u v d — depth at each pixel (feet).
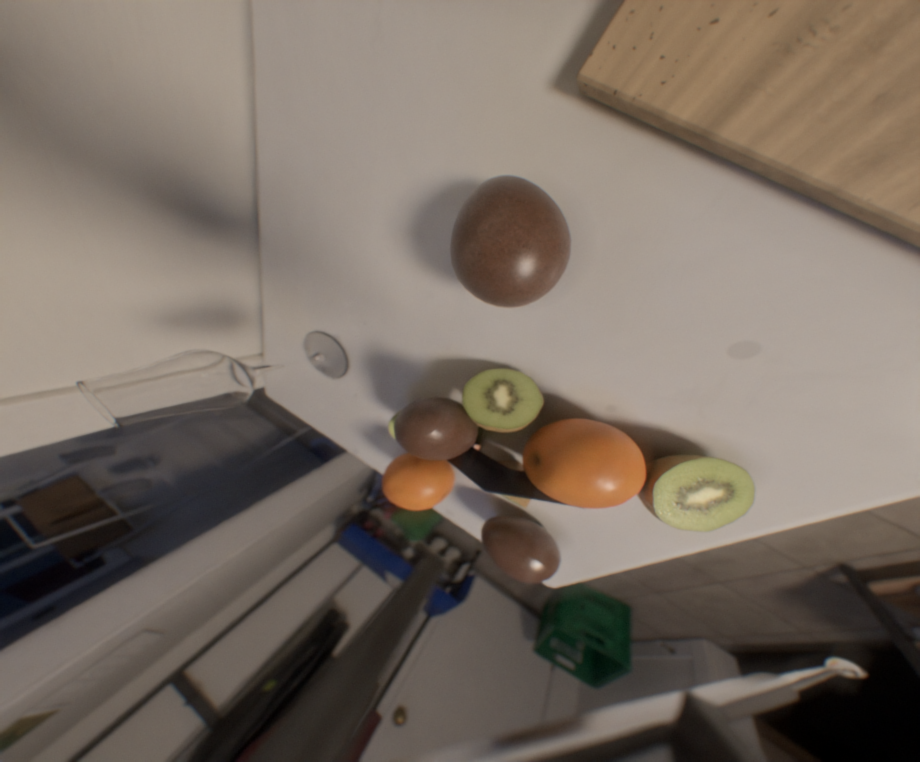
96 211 0.779
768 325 0.433
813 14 0.281
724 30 0.308
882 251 0.353
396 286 0.721
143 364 1.144
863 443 0.447
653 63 0.340
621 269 0.486
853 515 2.737
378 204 0.637
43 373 0.937
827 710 3.973
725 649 4.303
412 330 0.765
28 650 2.274
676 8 0.315
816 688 3.883
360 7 0.481
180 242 0.958
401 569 5.425
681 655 4.480
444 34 0.448
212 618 4.679
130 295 0.960
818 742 4.335
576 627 4.503
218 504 6.131
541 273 0.408
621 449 0.489
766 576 3.448
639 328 0.515
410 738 4.301
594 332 0.554
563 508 0.818
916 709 3.366
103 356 1.026
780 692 0.192
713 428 0.537
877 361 0.399
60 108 0.637
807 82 0.300
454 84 0.472
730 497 0.500
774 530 0.579
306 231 0.773
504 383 0.627
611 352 0.557
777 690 0.192
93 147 0.704
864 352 0.401
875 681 3.438
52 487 5.181
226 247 1.068
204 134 0.825
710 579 3.843
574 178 0.458
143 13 0.630
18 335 0.835
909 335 0.375
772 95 0.313
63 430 1.057
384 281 0.731
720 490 0.499
